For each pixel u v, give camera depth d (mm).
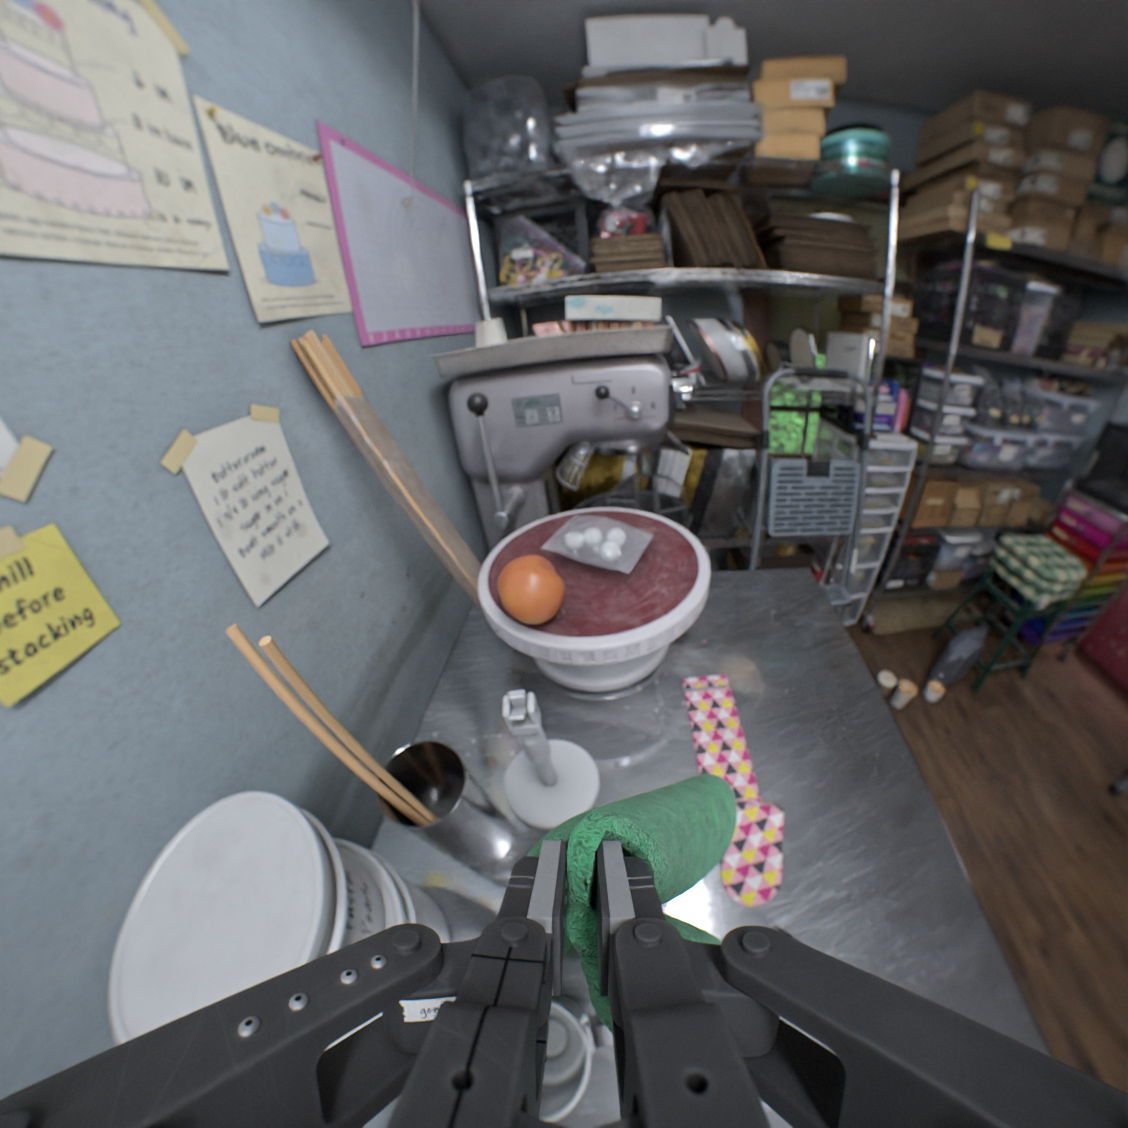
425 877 340
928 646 1480
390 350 620
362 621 555
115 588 195
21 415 123
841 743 423
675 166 773
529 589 425
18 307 109
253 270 299
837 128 631
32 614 132
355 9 301
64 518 156
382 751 560
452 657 659
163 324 216
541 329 1054
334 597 494
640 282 1114
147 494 225
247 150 241
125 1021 74
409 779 333
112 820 157
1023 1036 116
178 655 249
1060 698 1008
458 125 747
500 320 702
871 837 309
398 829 392
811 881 290
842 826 331
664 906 302
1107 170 450
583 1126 141
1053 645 1235
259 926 131
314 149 332
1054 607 987
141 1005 82
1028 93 486
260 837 179
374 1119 137
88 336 157
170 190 183
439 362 669
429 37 511
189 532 271
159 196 176
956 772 954
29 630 129
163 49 129
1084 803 669
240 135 226
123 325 181
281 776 347
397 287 608
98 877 134
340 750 249
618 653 439
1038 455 1079
